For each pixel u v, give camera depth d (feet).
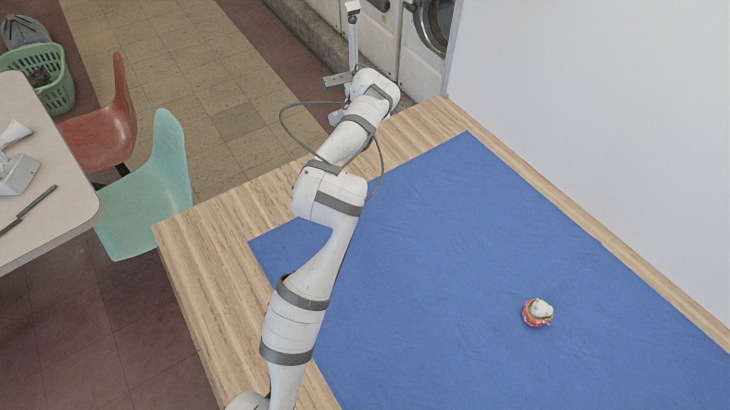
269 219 4.327
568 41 3.698
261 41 11.149
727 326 3.642
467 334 3.596
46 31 10.712
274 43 11.095
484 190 4.575
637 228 3.968
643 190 3.734
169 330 6.341
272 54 10.785
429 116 5.318
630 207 3.929
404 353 3.494
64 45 10.983
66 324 6.391
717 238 3.370
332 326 3.633
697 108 3.064
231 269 3.970
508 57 4.362
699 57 2.909
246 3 12.375
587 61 3.631
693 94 3.045
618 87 3.500
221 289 3.844
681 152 3.304
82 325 6.382
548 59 3.958
